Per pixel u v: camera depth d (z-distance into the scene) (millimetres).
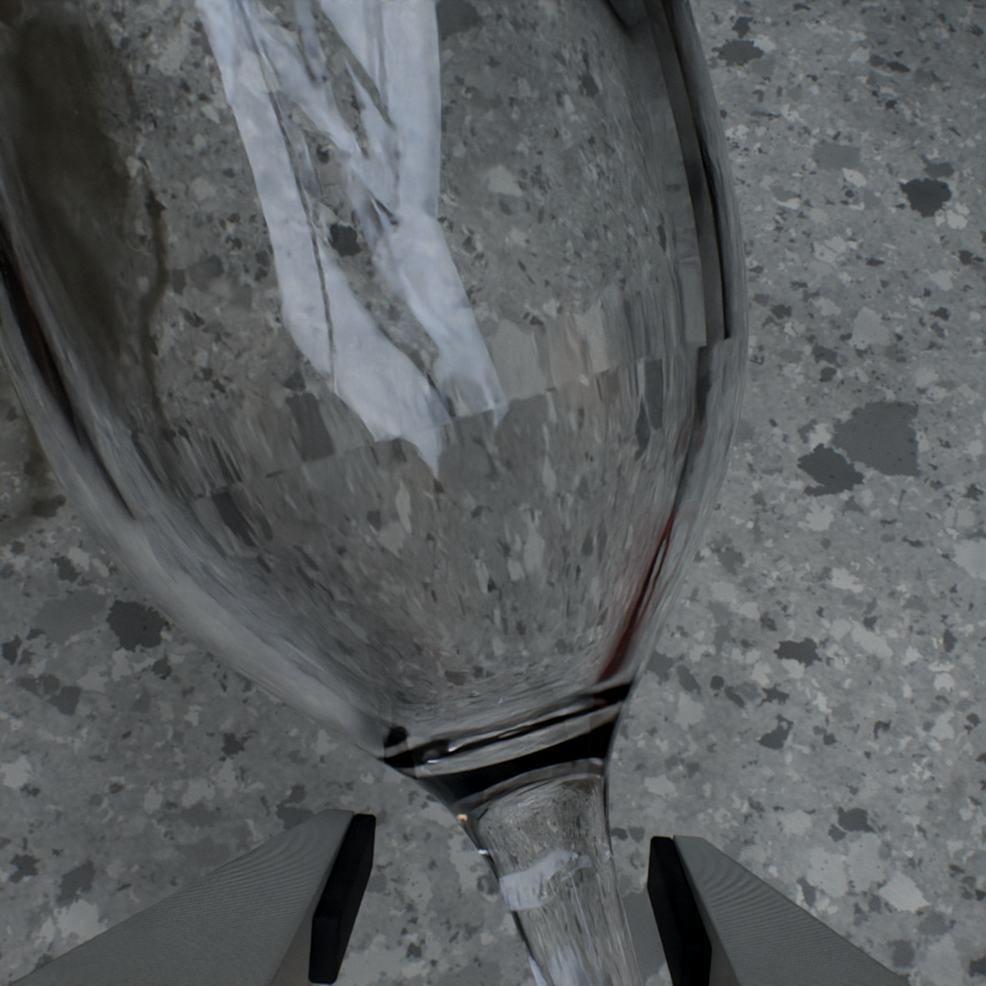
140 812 305
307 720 315
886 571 337
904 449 349
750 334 359
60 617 320
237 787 308
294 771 310
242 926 115
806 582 334
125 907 297
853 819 314
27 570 324
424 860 305
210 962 106
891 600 334
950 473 347
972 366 359
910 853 312
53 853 301
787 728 321
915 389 356
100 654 317
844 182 378
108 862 301
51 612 320
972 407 355
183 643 320
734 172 377
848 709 323
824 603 333
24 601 321
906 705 325
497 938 300
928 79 393
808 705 323
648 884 155
